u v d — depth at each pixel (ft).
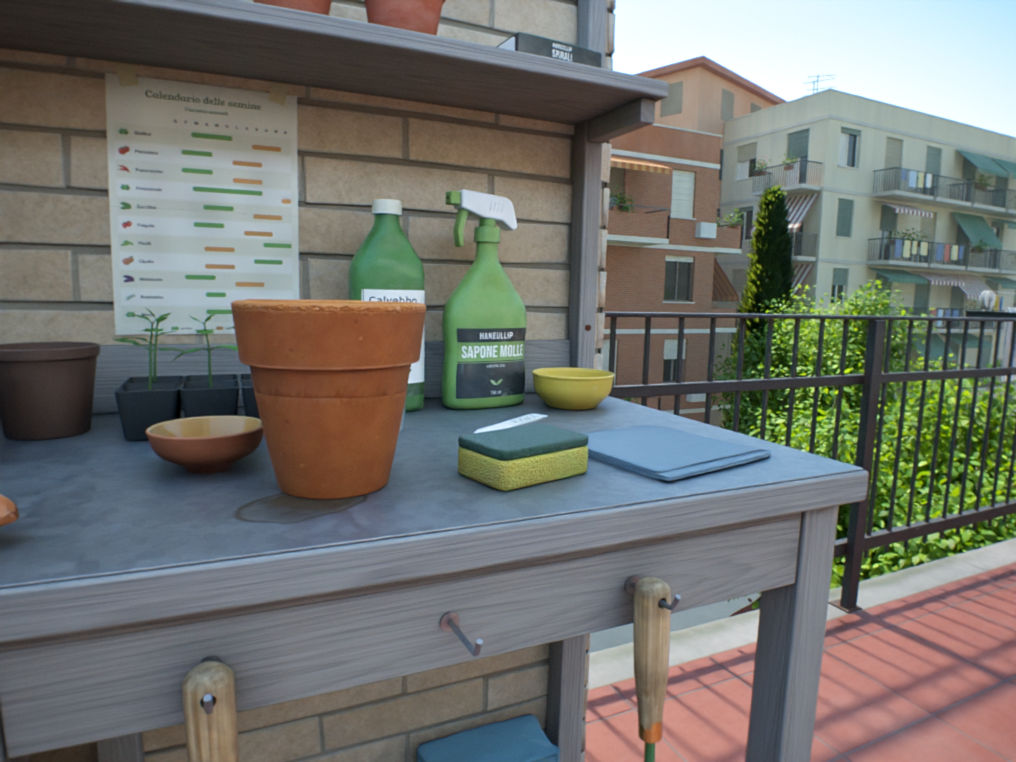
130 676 1.153
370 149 2.716
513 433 1.742
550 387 2.654
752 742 2.062
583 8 2.962
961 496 7.556
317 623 1.291
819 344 6.150
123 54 2.193
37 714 1.094
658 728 1.541
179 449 1.550
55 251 2.289
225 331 2.564
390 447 1.542
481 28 2.864
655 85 2.565
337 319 1.331
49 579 1.023
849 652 5.860
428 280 2.897
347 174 2.688
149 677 1.167
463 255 2.954
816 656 1.959
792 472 1.794
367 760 3.079
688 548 1.688
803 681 1.948
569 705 3.339
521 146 3.002
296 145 2.585
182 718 1.201
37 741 1.099
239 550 1.170
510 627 1.486
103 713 1.140
